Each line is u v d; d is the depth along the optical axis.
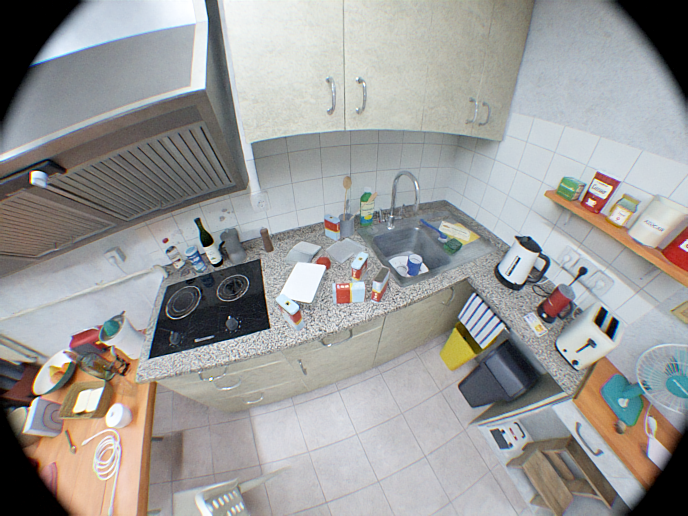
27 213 0.225
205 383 0.707
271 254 0.998
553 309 0.637
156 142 0.302
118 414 0.434
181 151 0.367
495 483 0.742
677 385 0.216
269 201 0.887
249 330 0.678
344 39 0.379
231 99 0.540
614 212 0.398
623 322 0.454
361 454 0.979
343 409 1.203
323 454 0.977
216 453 0.900
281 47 0.349
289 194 0.946
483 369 0.970
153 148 0.313
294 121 0.495
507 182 0.876
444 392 1.251
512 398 0.771
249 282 0.850
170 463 0.785
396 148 0.989
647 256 0.302
